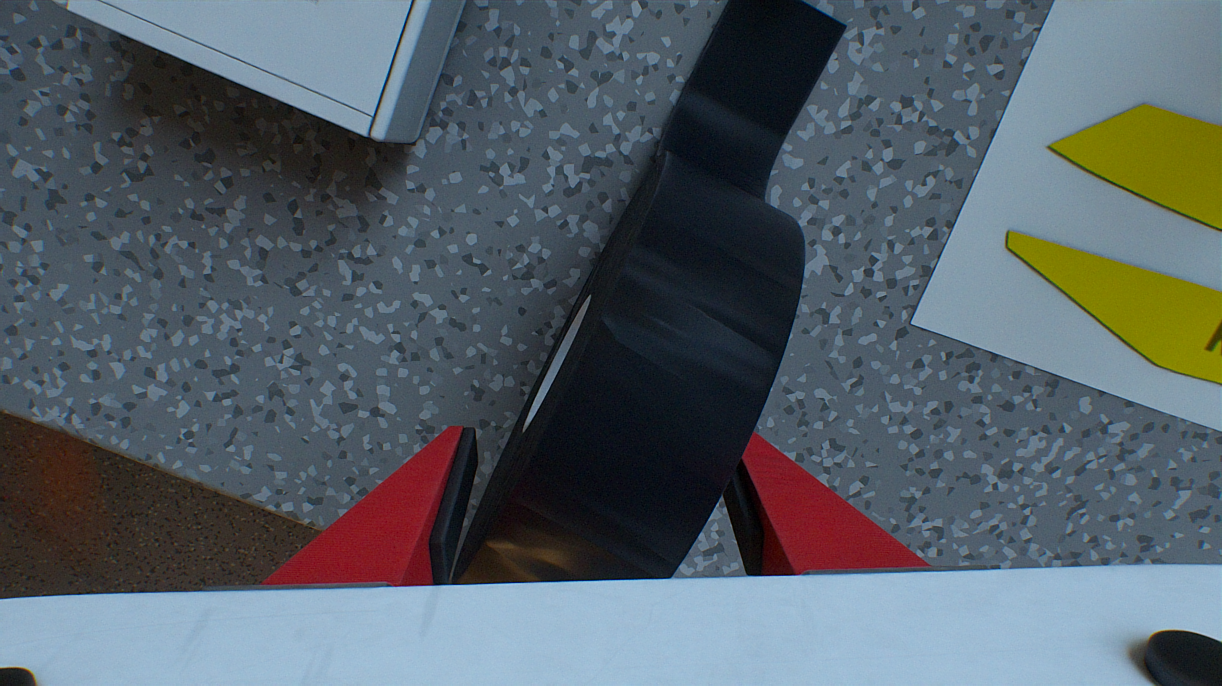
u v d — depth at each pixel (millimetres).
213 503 1184
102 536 1199
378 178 173
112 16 137
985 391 186
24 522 1193
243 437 189
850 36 166
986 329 181
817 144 171
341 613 60
